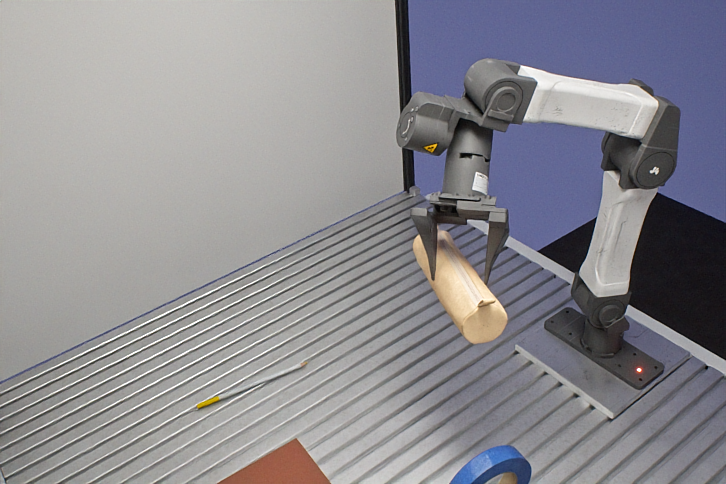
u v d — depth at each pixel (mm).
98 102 1149
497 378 1178
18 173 1122
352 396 1171
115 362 1283
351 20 1377
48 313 1262
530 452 1057
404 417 1126
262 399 1181
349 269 1455
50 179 1157
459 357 1224
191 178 1317
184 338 1319
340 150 1508
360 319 1324
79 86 1119
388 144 1585
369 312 1351
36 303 1239
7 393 1239
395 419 1124
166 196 1302
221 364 1265
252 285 1444
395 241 1518
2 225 1143
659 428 1071
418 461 1062
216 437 1123
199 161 1311
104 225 1252
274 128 1380
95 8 1082
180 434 1144
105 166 1204
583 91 878
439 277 925
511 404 1131
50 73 1084
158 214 1308
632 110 902
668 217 2940
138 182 1255
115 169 1218
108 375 1256
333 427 1121
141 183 1259
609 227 1022
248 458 1085
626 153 955
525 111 865
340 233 1559
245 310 1375
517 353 1237
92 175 1198
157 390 1217
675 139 920
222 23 1218
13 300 1211
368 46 1430
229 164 1354
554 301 1322
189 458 1094
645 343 1196
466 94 910
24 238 1174
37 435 1156
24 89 1072
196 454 1099
